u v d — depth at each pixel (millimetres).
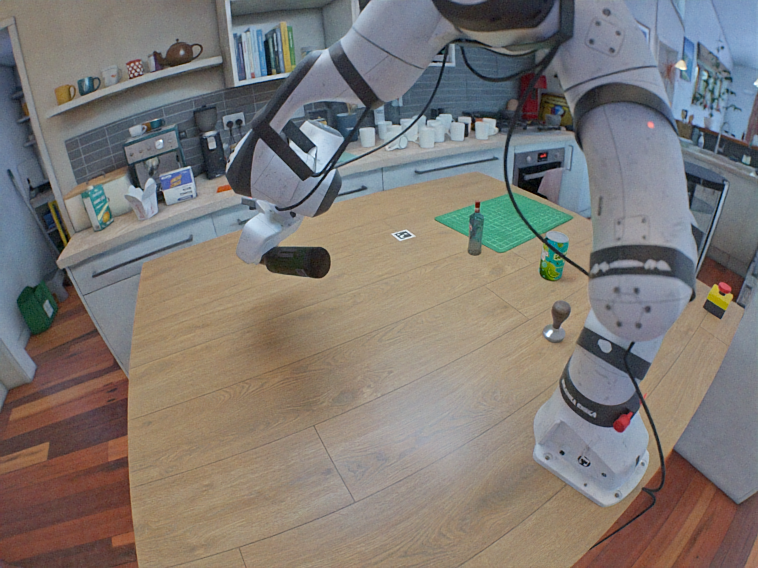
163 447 508
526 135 2033
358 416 572
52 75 1049
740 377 796
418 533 396
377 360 678
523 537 369
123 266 1225
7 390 1505
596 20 218
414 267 943
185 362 687
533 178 2193
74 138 1262
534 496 418
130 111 1377
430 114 2264
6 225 1944
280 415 577
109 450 1281
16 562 708
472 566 346
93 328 2081
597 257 277
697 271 1541
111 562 836
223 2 1108
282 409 588
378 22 329
